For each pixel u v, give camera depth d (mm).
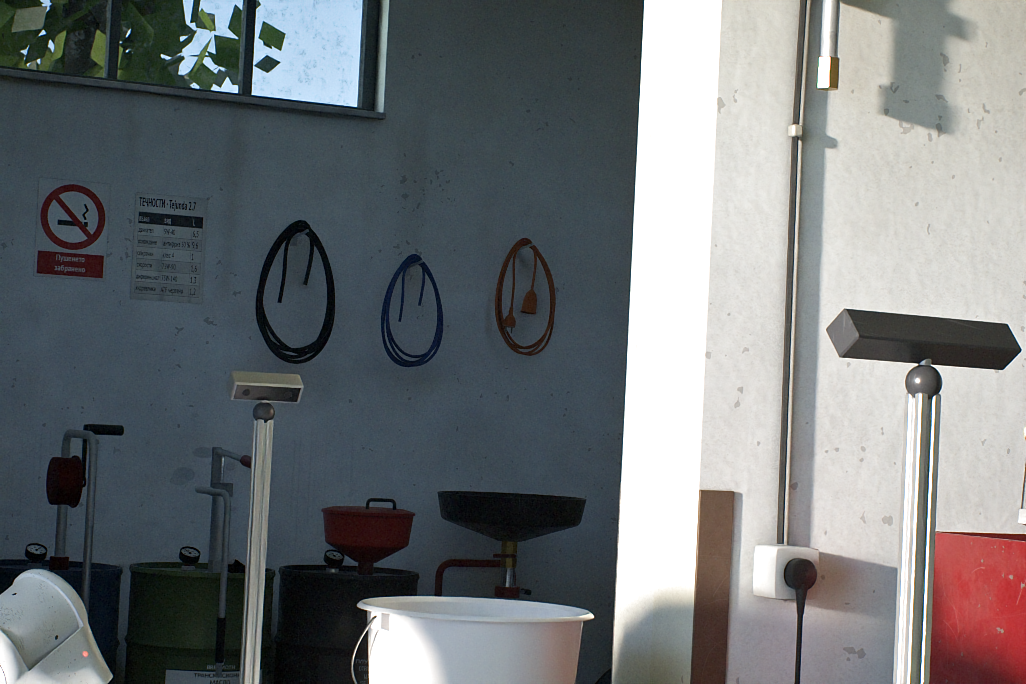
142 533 6364
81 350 6293
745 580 2904
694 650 2865
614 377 7040
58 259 6265
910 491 1709
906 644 1696
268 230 6541
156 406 6386
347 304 6647
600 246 7023
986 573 2819
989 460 3079
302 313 6584
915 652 1694
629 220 7070
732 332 2900
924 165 3037
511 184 6889
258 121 6531
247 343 6508
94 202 6312
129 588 6346
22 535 6214
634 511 3018
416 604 2791
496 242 6865
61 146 6275
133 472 6354
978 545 2836
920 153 3034
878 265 3002
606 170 7036
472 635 2561
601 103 7031
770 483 2923
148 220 6380
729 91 2902
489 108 6859
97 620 5892
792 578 2857
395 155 6720
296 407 6572
